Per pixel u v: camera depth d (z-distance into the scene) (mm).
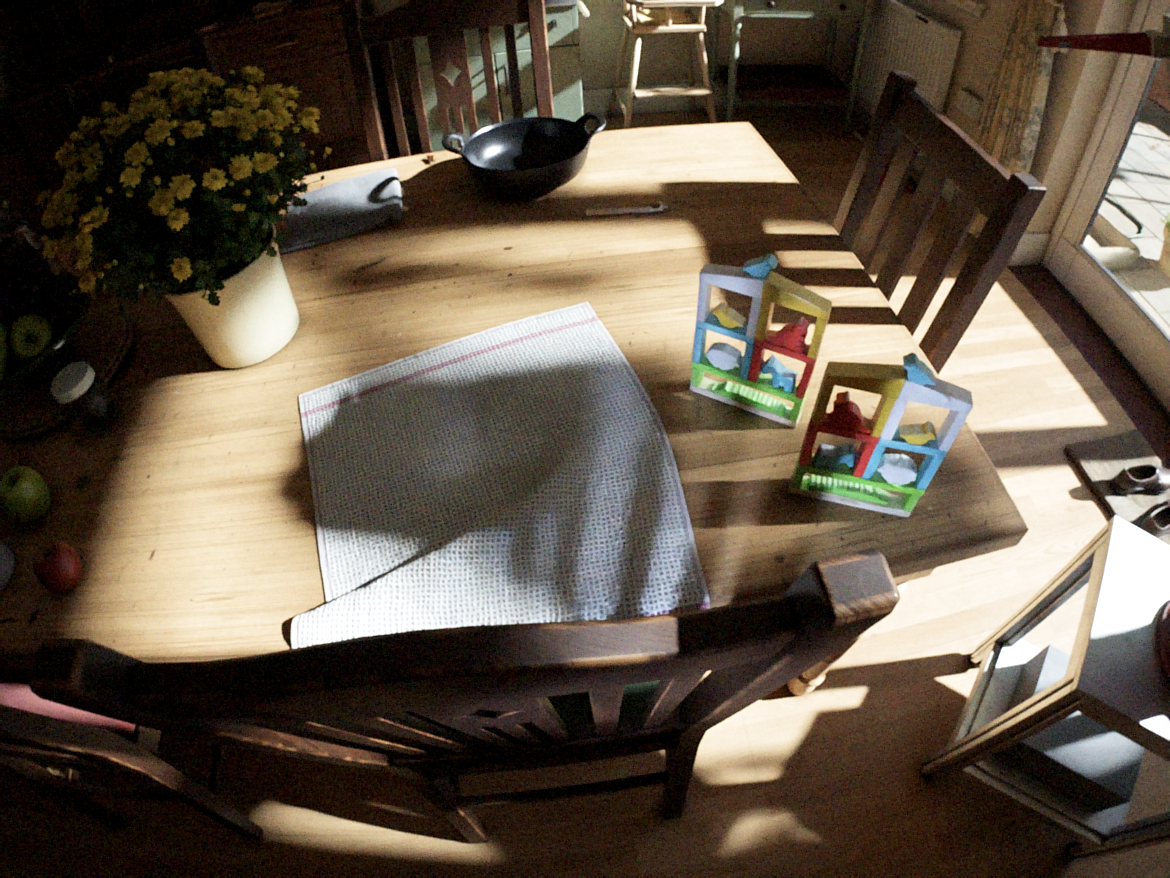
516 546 651
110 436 792
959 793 1053
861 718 1188
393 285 974
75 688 229
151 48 2135
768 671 345
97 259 623
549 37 2379
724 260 973
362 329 906
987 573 1378
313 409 801
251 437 777
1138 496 1460
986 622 1296
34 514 676
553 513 678
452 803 884
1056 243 2086
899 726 1166
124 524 690
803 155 2801
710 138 1273
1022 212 704
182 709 283
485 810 1114
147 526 687
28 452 779
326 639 585
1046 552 1395
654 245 1007
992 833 986
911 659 1261
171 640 588
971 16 2039
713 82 2961
